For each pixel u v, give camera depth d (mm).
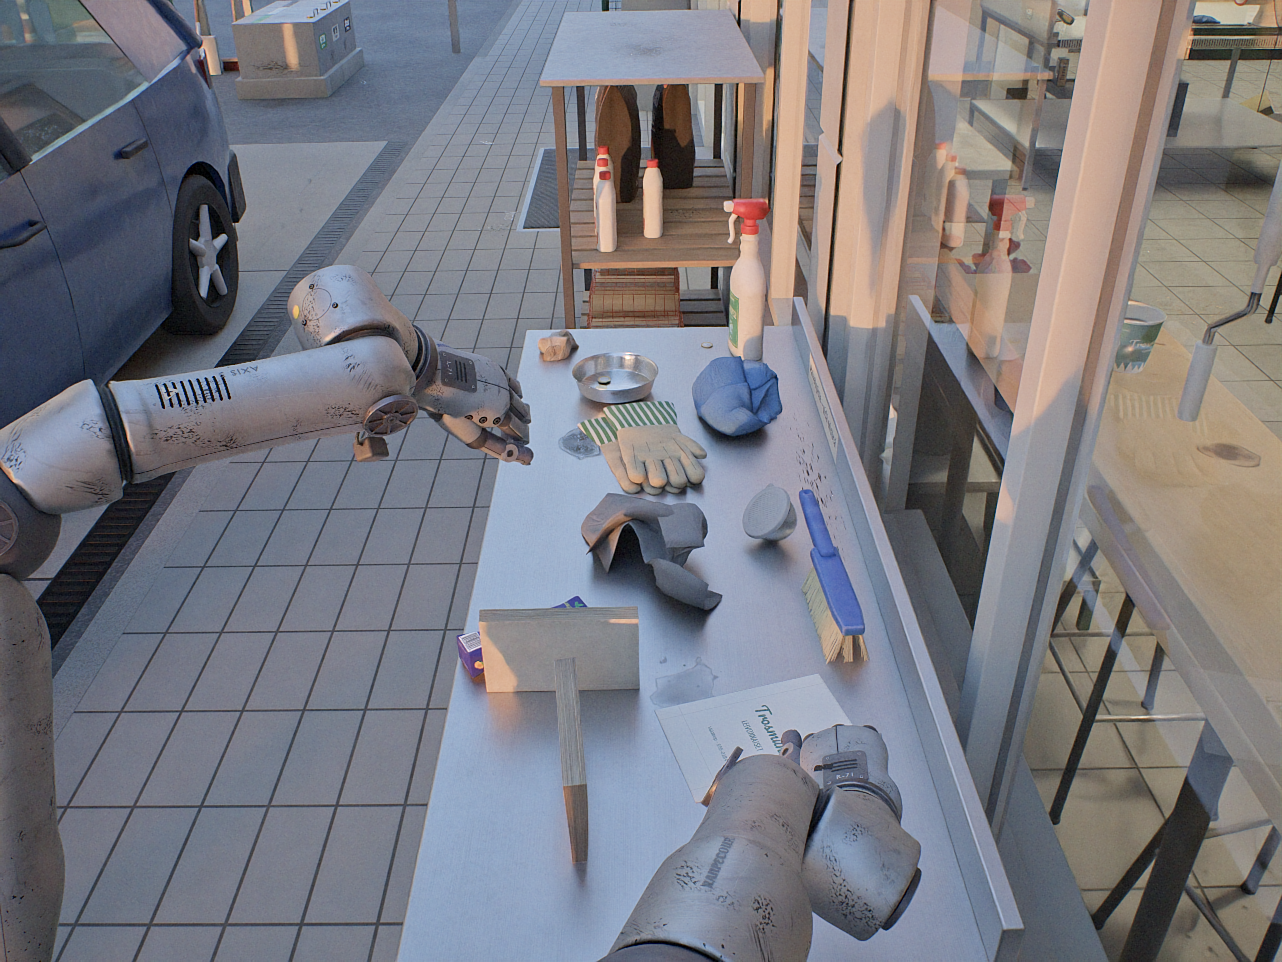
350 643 2629
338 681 2513
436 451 3430
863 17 1748
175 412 729
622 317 3721
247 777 2261
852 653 1263
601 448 1709
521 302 4487
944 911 976
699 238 3276
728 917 456
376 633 2661
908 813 1074
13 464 677
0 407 2772
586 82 2807
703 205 3558
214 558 2946
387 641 2634
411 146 6729
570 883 1010
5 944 685
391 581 2843
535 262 4895
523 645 1196
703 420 1787
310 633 2664
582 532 1504
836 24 1845
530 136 6886
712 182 3783
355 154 6586
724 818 561
